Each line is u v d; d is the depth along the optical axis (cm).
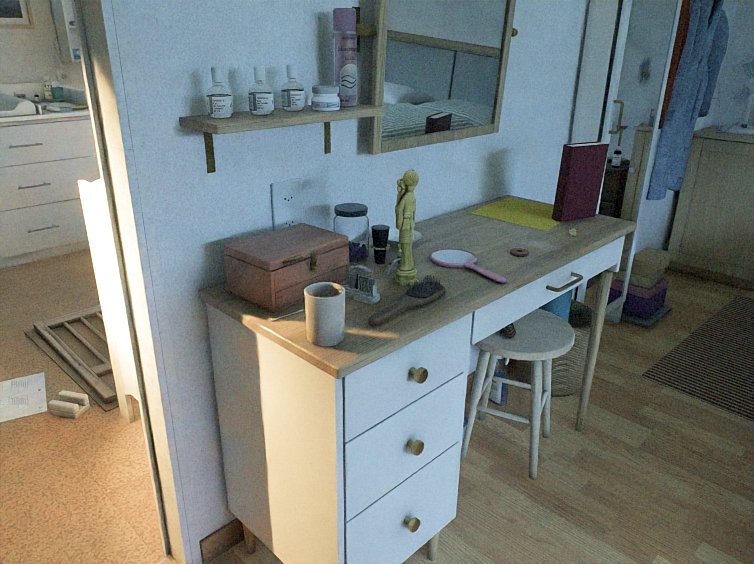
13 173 326.8
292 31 128.2
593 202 178.8
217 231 128.8
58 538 159.9
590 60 214.3
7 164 323.6
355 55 130.8
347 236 127.5
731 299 310.8
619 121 214.2
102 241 177.6
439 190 180.6
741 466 189.8
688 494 178.0
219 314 126.1
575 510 171.4
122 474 183.2
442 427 131.8
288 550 132.7
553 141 221.7
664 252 287.0
